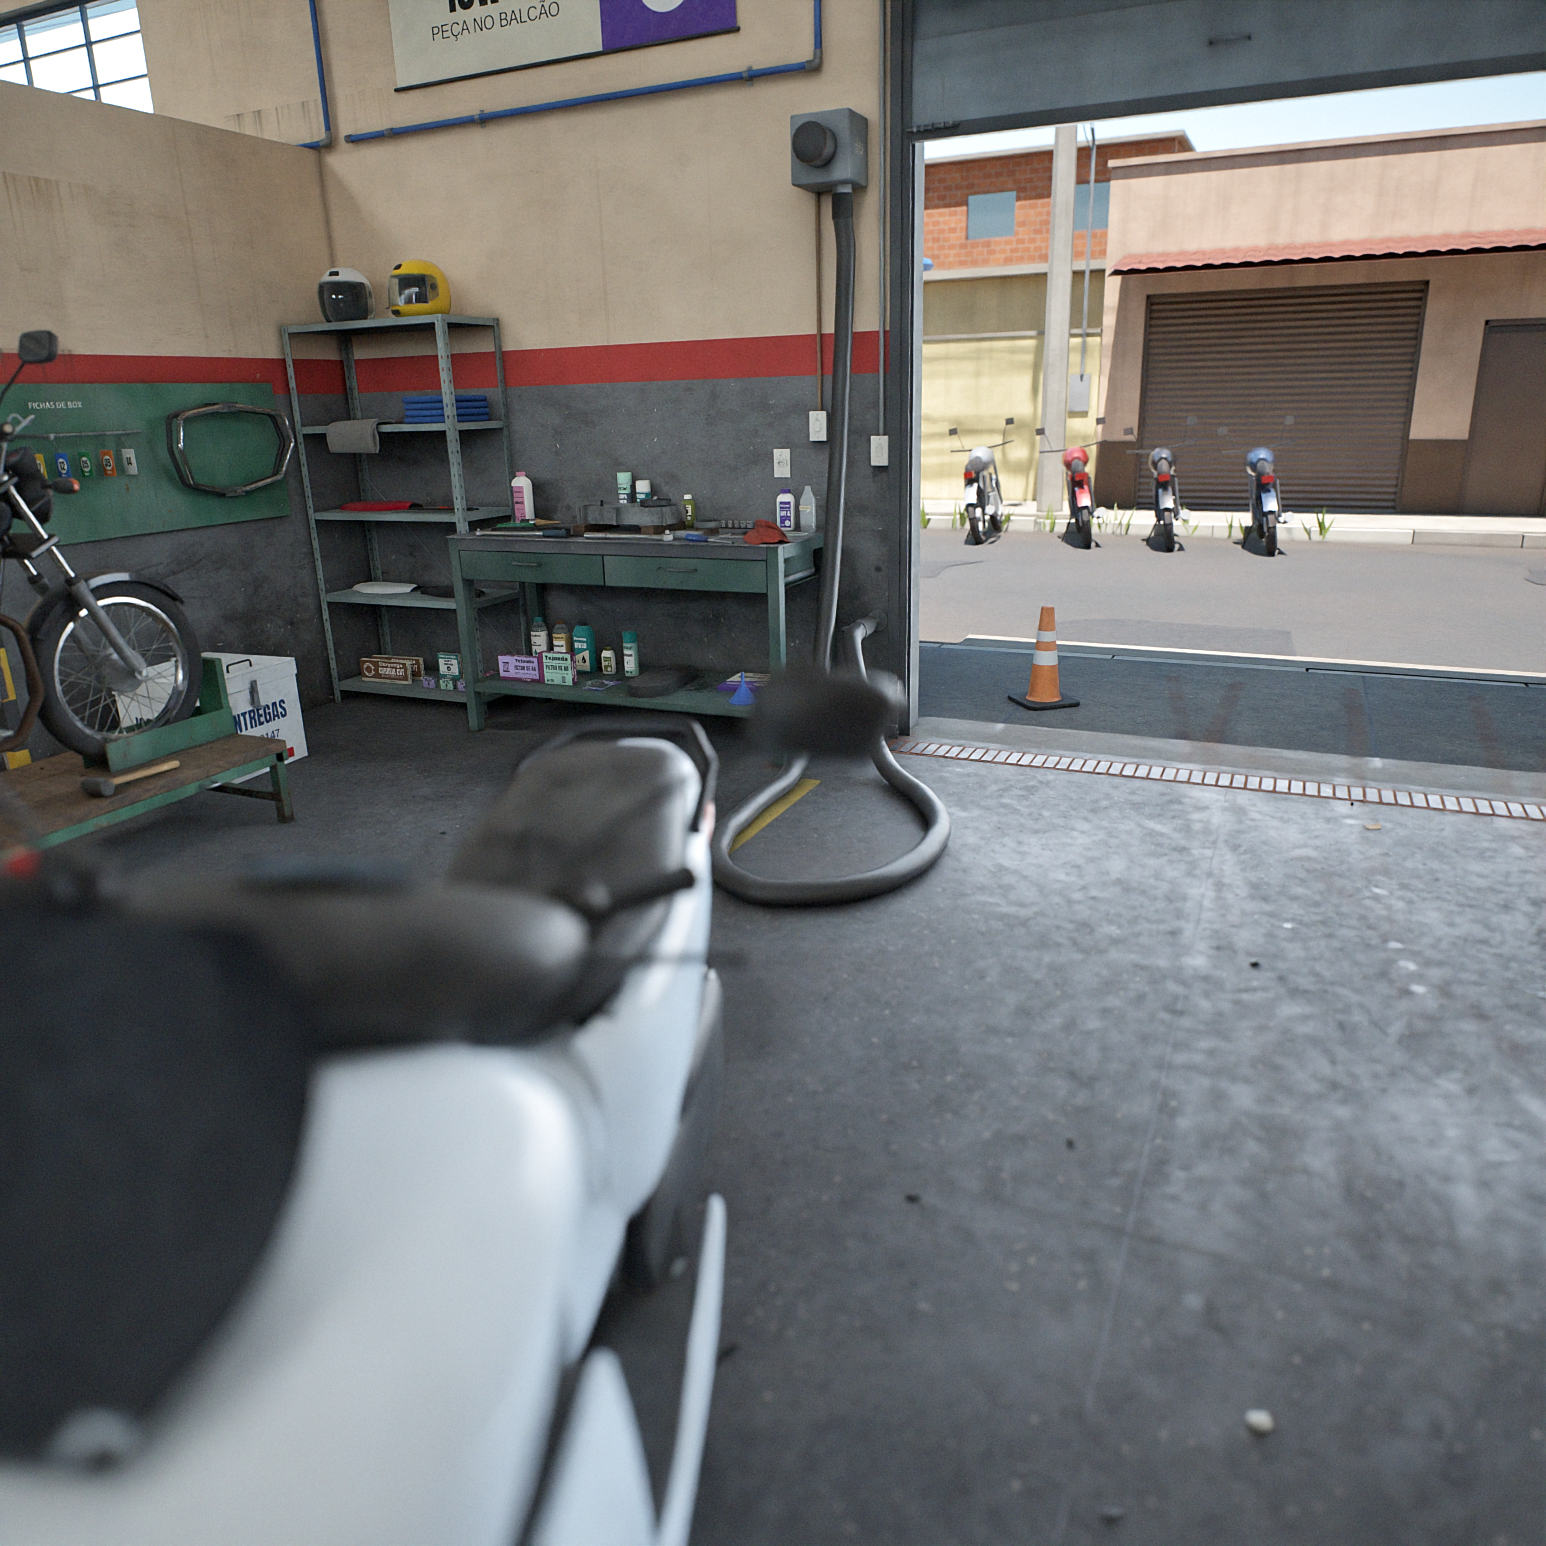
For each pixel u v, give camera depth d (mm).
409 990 773
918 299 4495
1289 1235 1949
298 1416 545
